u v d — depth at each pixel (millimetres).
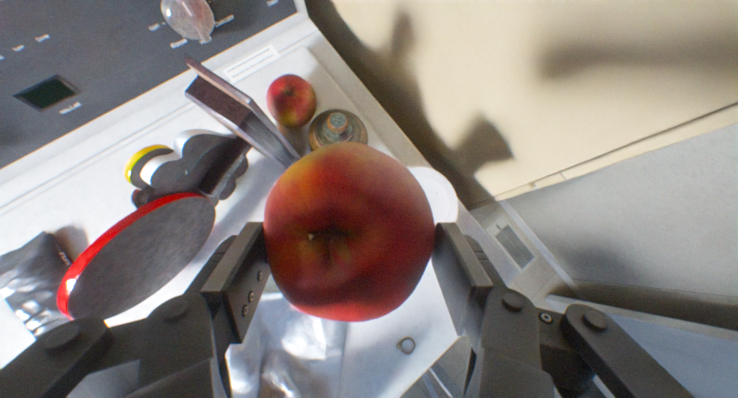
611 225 984
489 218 1426
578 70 250
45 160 369
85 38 311
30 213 333
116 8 310
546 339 67
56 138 358
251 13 402
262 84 406
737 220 679
